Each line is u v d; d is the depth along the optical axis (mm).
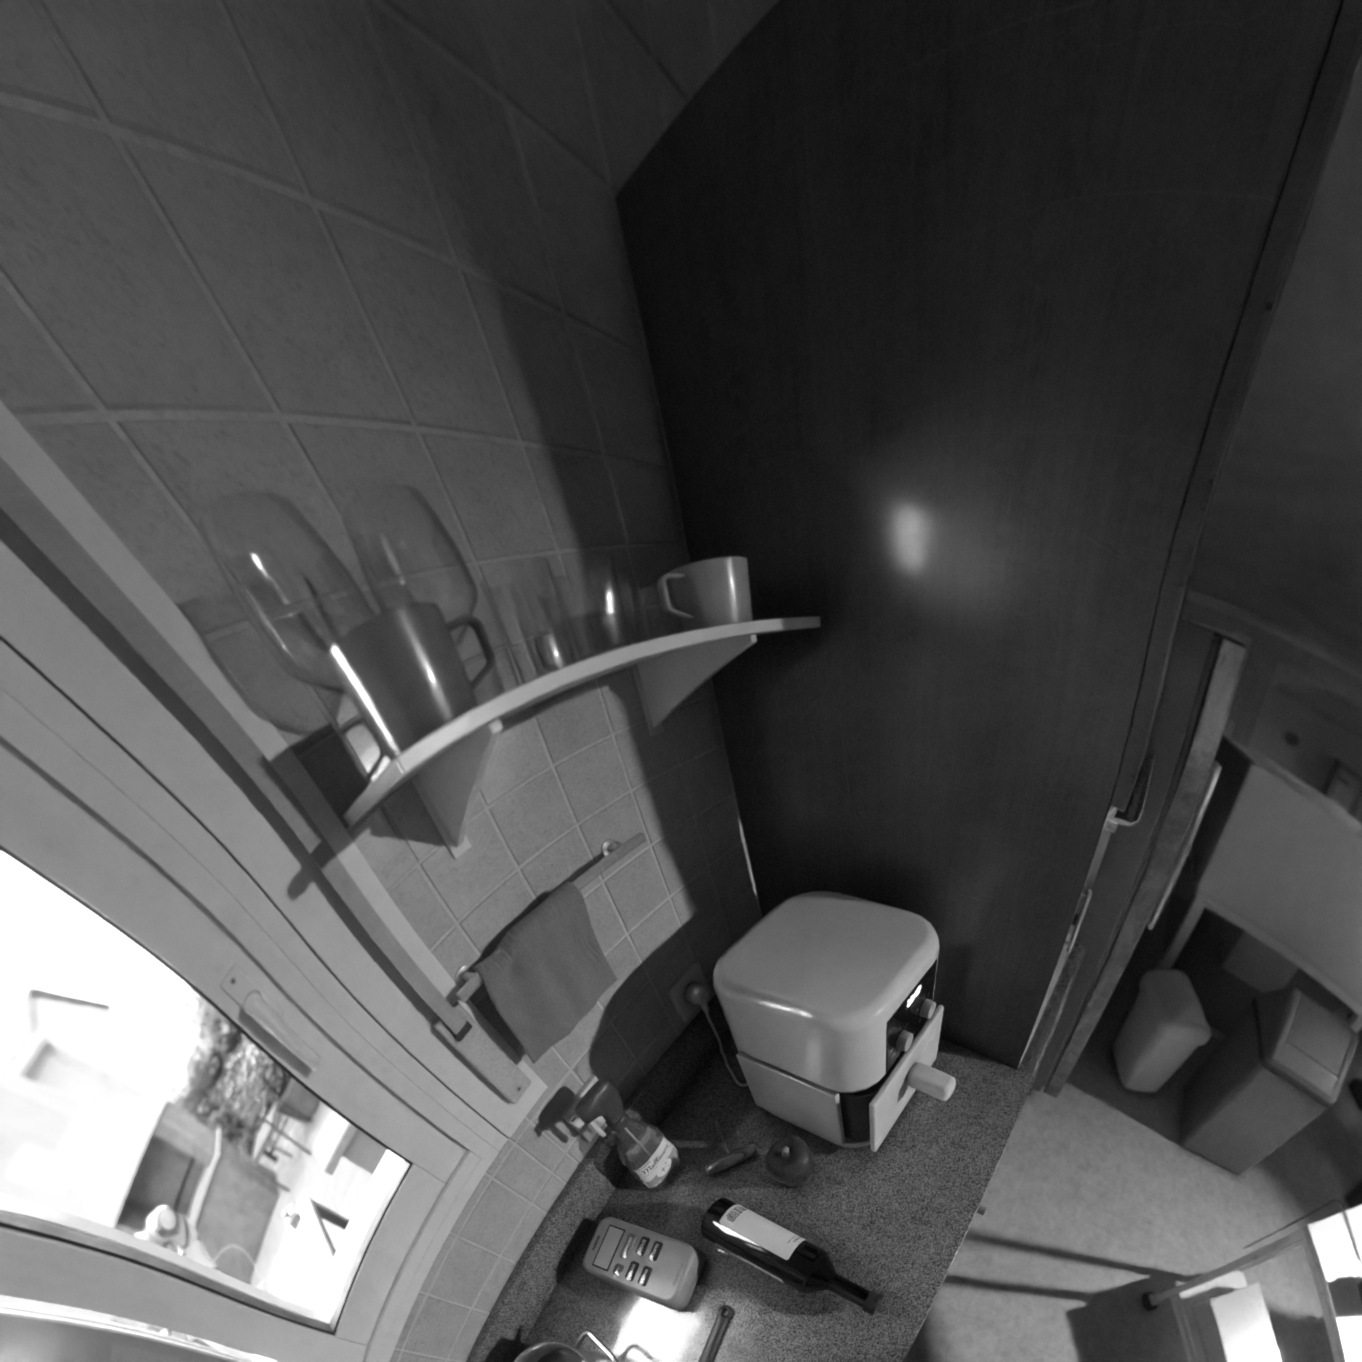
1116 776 322
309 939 162
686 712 369
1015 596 139
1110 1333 1529
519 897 385
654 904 584
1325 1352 1433
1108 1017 2003
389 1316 441
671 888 593
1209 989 1790
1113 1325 1538
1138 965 2145
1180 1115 1815
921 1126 831
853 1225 774
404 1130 398
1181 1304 1336
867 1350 708
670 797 472
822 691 340
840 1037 540
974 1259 1635
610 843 445
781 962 556
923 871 578
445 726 86
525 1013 449
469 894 322
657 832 500
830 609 204
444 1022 366
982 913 602
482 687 127
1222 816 956
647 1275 704
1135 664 168
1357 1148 1754
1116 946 1062
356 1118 325
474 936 362
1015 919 585
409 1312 476
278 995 160
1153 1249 1622
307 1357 309
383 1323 432
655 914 598
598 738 307
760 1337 719
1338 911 853
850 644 258
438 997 343
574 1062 613
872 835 551
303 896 127
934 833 511
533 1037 478
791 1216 783
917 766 421
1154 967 2145
